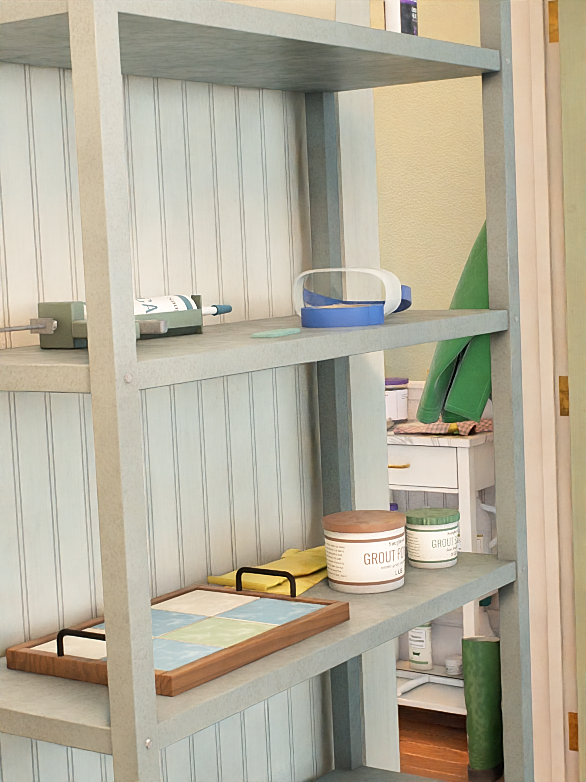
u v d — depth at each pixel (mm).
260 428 2326
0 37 1611
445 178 4285
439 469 3973
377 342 1899
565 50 3185
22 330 1719
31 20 1505
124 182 1484
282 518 2380
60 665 1729
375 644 1908
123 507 1492
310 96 2359
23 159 1889
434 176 4305
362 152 2518
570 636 3377
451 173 4273
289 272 2384
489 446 4030
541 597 3408
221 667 1708
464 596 2107
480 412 3675
